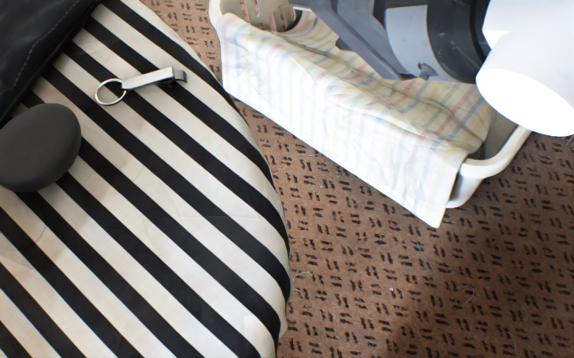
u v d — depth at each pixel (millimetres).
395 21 529
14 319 594
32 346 580
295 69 1297
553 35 413
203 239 597
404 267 1360
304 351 1324
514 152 1165
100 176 641
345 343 1317
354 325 1329
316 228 1427
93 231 618
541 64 411
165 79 662
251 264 579
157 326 571
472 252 1349
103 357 566
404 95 1354
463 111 1306
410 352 1288
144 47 695
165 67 680
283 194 1473
